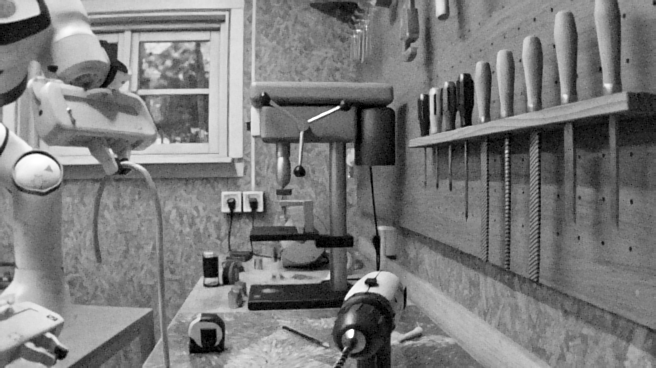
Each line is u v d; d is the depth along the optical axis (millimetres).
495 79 831
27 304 728
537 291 751
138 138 676
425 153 1119
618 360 546
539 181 627
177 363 906
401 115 1462
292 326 1158
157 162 2099
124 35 2288
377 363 512
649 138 466
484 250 798
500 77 709
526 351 771
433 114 1028
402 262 1580
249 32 2256
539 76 625
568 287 617
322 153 2312
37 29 587
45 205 986
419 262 1394
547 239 672
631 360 522
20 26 566
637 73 479
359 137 1395
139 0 2174
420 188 1283
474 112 926
